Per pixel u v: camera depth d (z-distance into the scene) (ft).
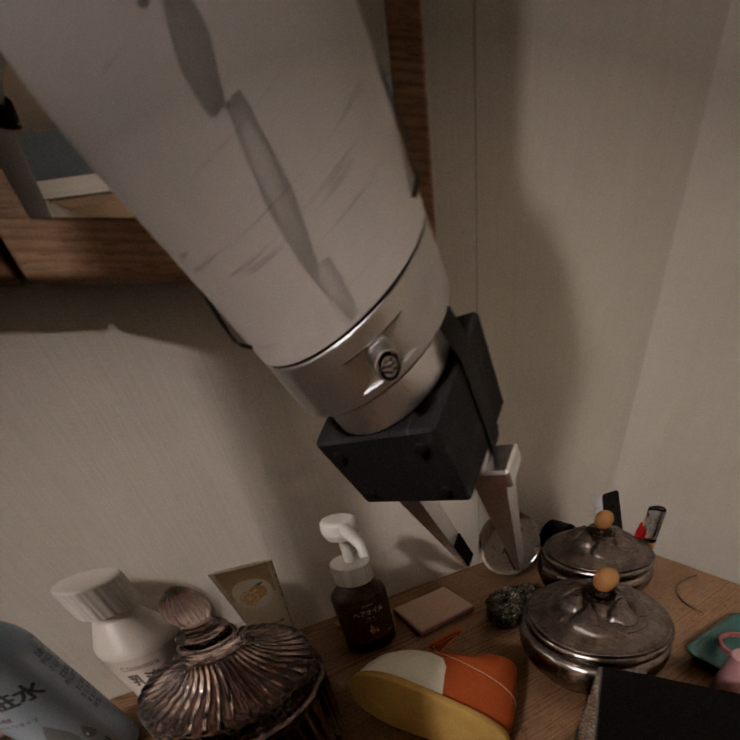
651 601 0.918
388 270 0.332
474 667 0.797
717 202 1.125
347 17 0.240
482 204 0.888
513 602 1.127
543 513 1.637
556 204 0.982
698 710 0.581
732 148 1.056
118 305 0.661
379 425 0.469
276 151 0.251
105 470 0.767
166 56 0.212
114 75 0.215
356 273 0.319
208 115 0.231
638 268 1.232
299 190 0.269
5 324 0.606
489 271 0.977
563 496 1.652
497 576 1.461
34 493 0.727
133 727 0.881
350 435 0.508
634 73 0.920
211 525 0.930
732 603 1.229
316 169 0.265
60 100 0.226
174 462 0.823
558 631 0.836
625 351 1.397
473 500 1.369
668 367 1.414
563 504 1.682
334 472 1.031
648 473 1.649
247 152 0.247
